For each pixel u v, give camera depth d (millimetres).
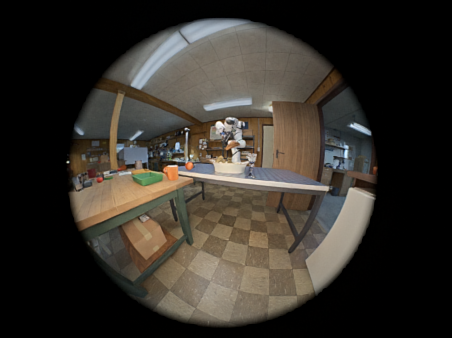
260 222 1016
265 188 496
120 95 483
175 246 481
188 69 649
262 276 337
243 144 1057
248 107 1763
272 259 468
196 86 1052
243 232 866
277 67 499
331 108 666
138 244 270
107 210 117
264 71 635
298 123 932
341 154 1233
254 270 403
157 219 925
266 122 2165
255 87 1024
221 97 1435
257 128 2307
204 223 1016
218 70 724
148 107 1331
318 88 474
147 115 1673
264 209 1323
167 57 347
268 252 553
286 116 1001
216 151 2939
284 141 1113
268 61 453
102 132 1329
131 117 1445
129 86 524
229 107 1851
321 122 737
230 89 1165
